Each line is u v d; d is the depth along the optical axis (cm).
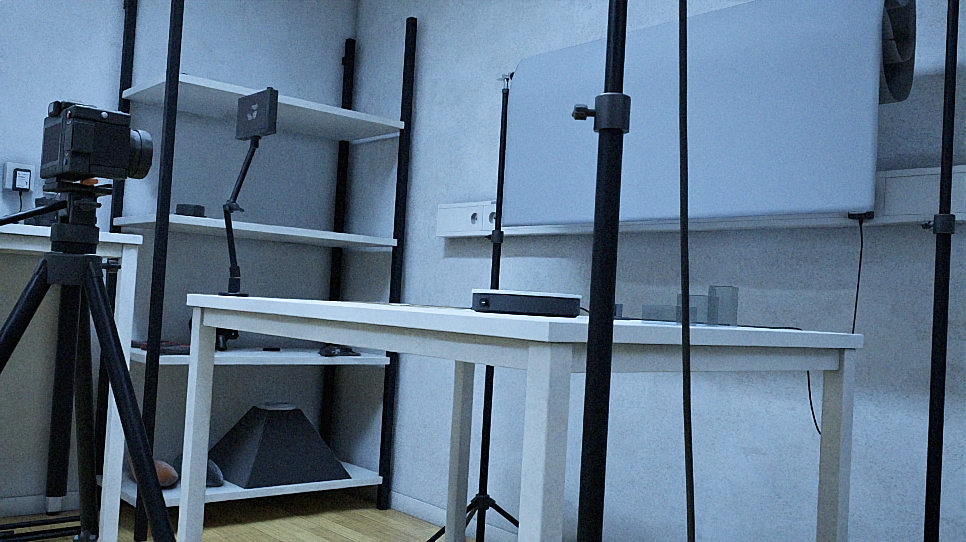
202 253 321.7
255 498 324.7
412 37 323.8
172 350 273.7
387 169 339.1
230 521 290.7
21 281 282.8
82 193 108.5
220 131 325.6
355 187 355.7
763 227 209.9
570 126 227.1
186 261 317.9
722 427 219.4
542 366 108.4
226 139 327.1
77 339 109.6
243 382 332.8
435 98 318.7
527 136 239.3
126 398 104.9
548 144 232.9
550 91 233.3
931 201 178.9
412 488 314.0
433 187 316.2
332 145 356.5
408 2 335.7
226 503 314.6
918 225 186.5
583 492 85.5
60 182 105.9
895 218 184.1
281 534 278.7
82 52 293.9
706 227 219.5
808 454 201.8
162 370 312.7
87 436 120.5
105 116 105.2
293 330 157.6
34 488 286.1
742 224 211.7
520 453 273.4
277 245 341.2
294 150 345.4
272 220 339.7
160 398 312.4
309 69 349.3
